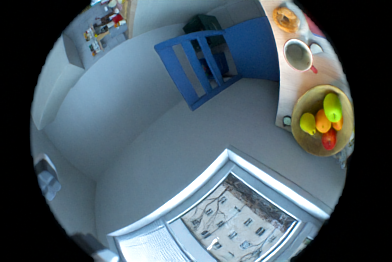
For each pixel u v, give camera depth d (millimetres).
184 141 569
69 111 338
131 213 315
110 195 461
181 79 429
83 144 536
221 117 578
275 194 236
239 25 258
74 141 443
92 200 427
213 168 420
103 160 741
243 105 565
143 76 740
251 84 719
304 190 106
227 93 766
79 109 429
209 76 1093
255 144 354
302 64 70
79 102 408
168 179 420
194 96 491
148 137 810
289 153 236
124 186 488
